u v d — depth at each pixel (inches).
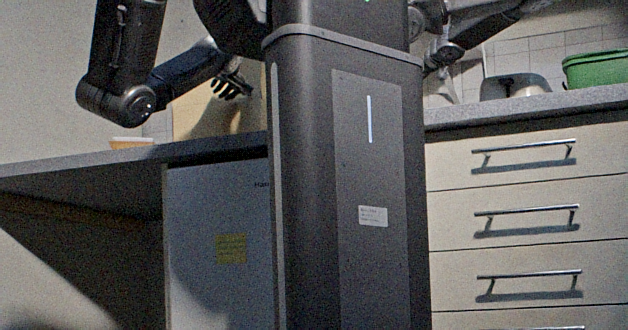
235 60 57.34
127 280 91.44
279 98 39.83
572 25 78.72
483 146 57.03
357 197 40.85
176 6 93.67
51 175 69.13
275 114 40.18
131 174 69.66
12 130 77.99
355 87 41.09
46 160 67.65
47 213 80.31
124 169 67.69
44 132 81.55
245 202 61.75
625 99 52.29
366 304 40.92
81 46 86.70
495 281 56.63
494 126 56.78
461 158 57.54
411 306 43.03
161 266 93.91
